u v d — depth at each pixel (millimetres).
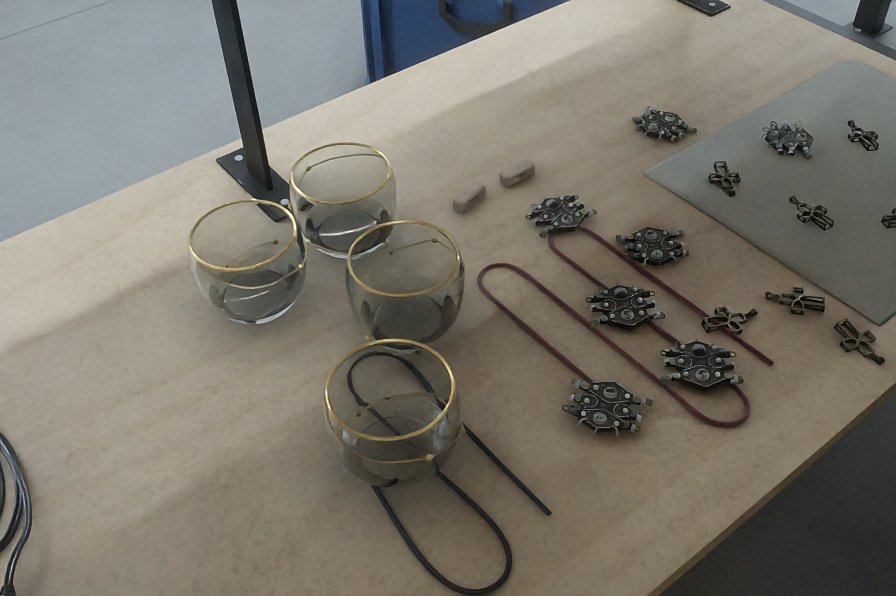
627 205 816
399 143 895
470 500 597
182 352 703
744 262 758
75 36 1692
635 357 686
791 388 660
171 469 625
